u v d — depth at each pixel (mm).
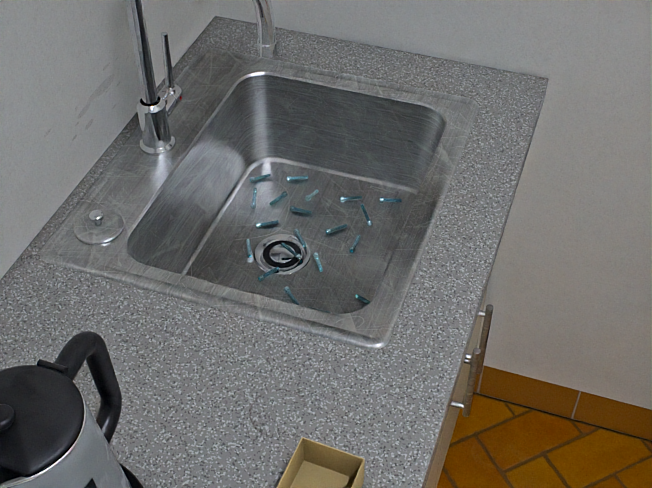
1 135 1149
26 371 835
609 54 1488
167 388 1091
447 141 1412
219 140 1499
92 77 1323
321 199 1576
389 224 1532
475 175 1359
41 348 1134
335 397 1081
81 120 1321
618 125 1571
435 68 1553
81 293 1198
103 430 970
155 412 1067
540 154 1665
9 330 1155
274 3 1637
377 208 1560
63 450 780
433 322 1161
